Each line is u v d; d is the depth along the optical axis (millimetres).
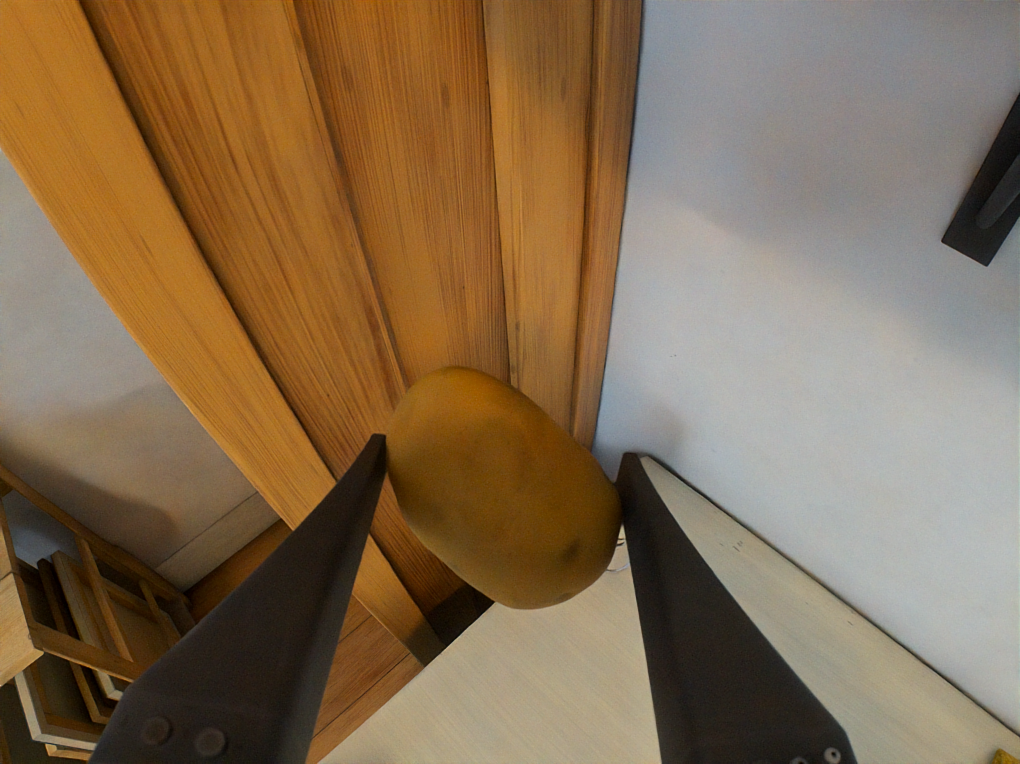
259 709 69
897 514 322
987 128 173
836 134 225
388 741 361
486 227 286
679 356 403
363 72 187
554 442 119
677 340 394
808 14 201
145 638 1008
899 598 359
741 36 230
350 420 281
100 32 115
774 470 393
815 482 366
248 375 210
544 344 388
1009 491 247
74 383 838
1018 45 149
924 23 169
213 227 172
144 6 119
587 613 416
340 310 235
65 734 646
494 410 117
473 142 245
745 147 265
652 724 361
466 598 585
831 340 293
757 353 343
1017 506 247
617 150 307
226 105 152
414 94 208
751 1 215
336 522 104
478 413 116
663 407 455
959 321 227
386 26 182
